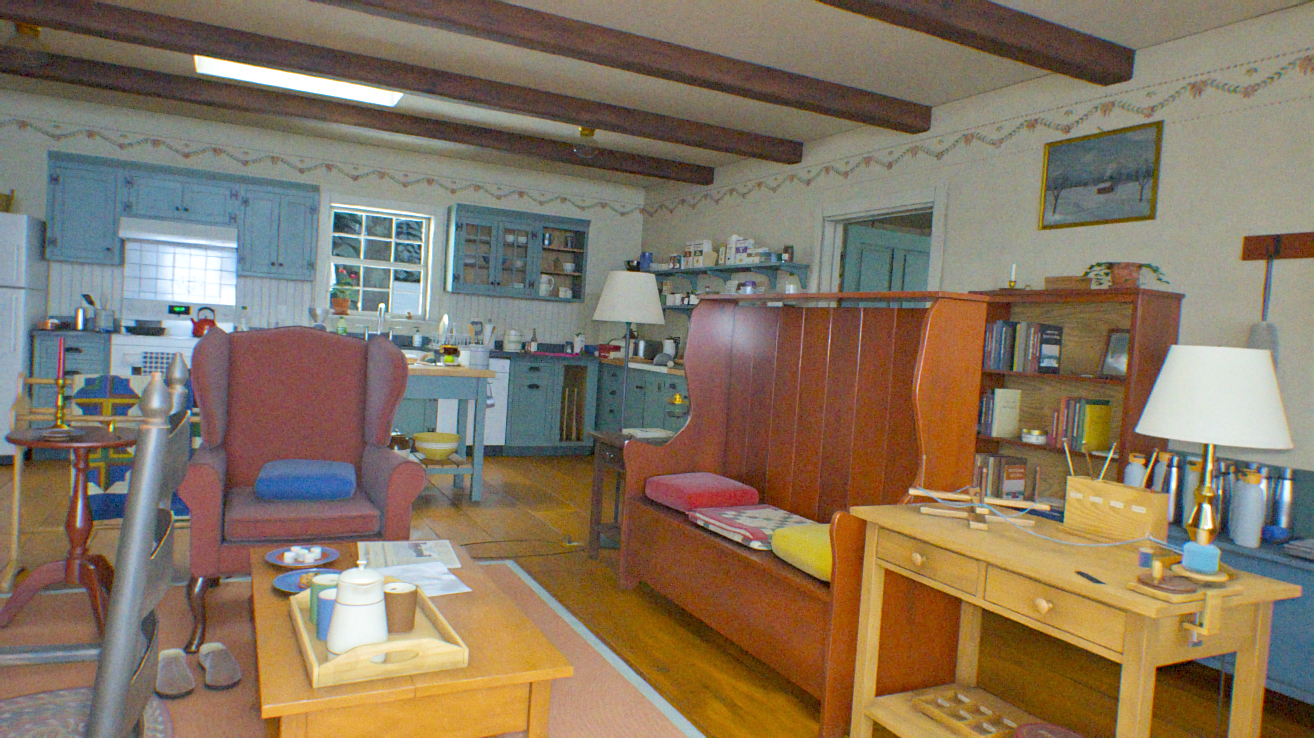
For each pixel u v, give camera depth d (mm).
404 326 7458
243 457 3407
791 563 2792
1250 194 3400
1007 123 4490
